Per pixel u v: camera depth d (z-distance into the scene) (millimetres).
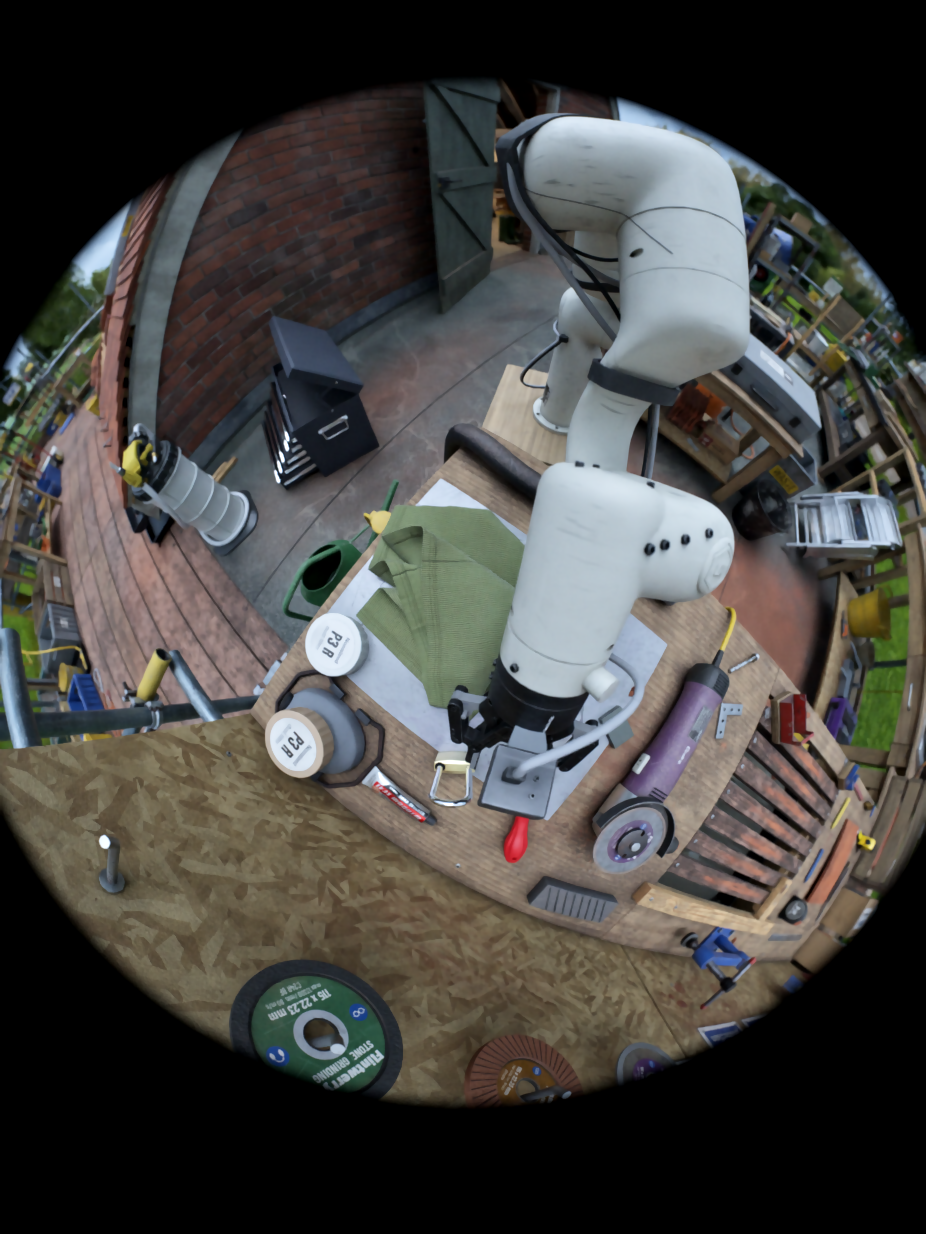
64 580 1225
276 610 1230
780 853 289
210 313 754
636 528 127
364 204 780
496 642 361
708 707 321
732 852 309
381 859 297
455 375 1511
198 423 1135
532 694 185
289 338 848
